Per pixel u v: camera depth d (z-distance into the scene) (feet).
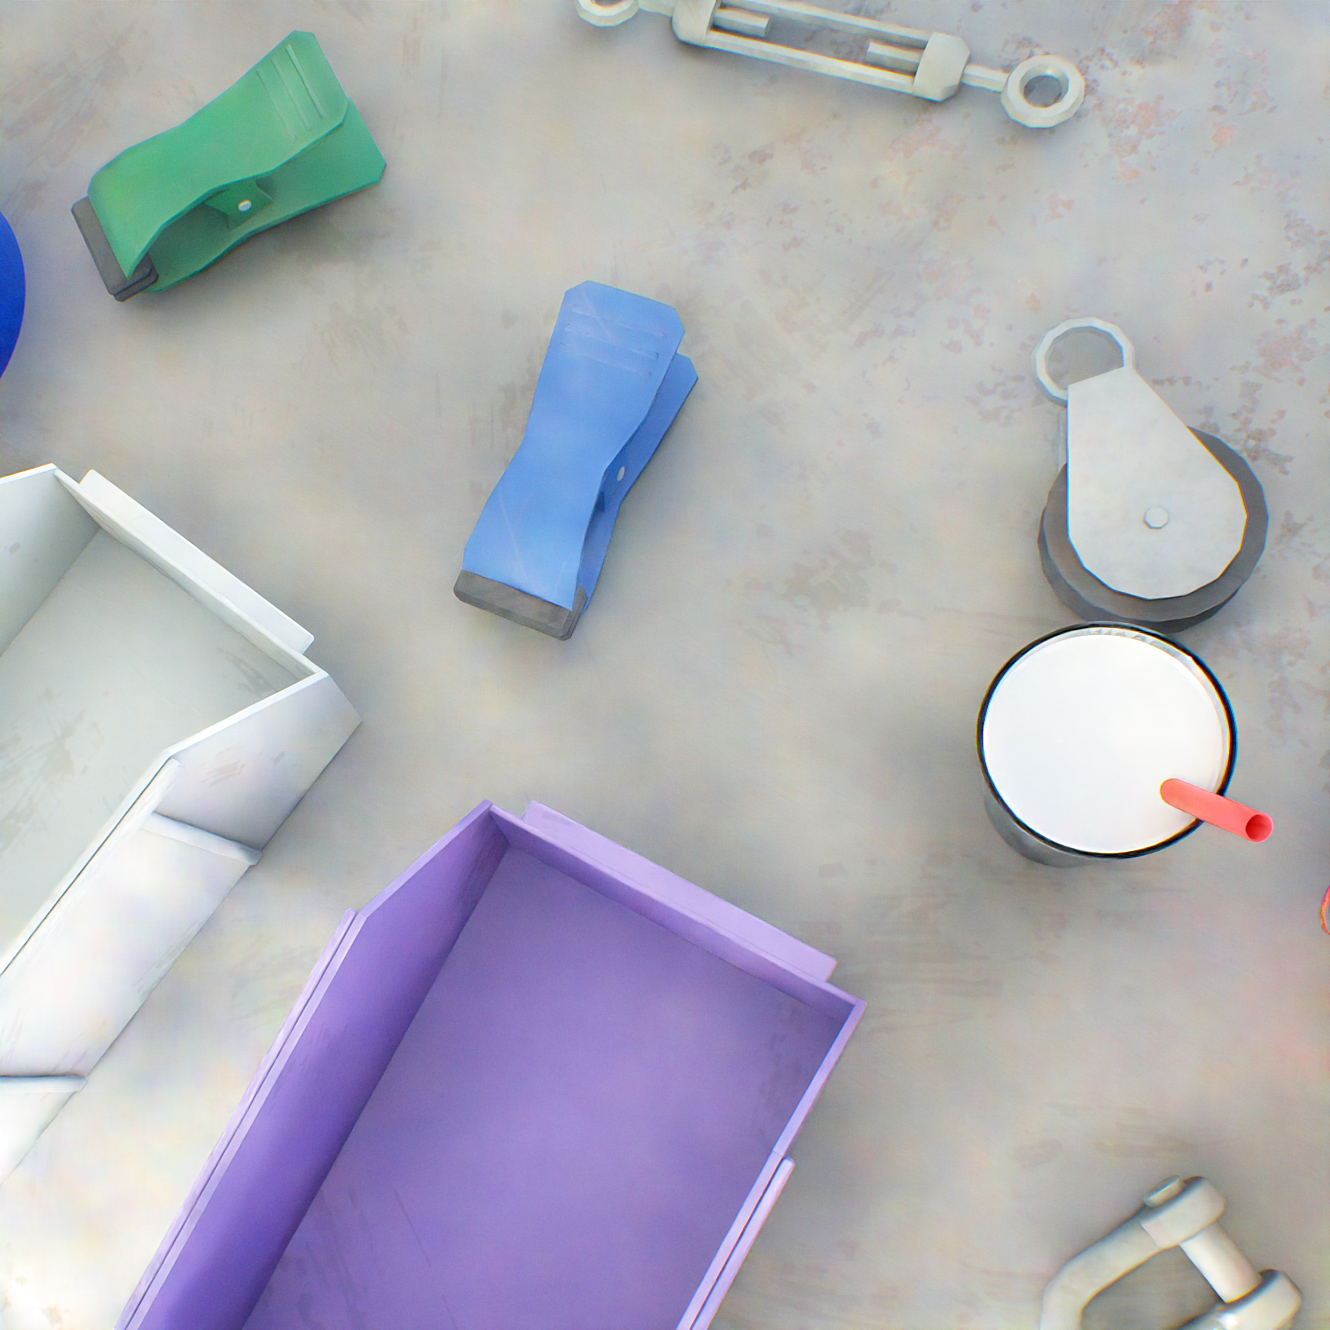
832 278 2.079
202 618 2.178
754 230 2.115
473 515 2.132
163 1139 2.075
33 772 2.194
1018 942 1.886
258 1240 1.873
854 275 2.074
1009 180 2.050
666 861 1.994
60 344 2.319
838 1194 1.881
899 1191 1.867
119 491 2.052
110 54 2.388
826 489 2.032
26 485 2.049
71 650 2.213
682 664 2.034
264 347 2.245
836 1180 1.885
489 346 2.169
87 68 2.392
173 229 2.278
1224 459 1.855
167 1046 2.096
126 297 2.232
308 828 2.106
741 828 1.981
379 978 1.803
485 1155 1.967
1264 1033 1.811
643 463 2.060
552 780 2.045
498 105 2.230
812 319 2.076
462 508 2.137
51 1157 2.104
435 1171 1.977
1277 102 1.992
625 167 2.171
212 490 2.223
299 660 1.954
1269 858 1.842
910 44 2.079
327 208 2.261
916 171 2.080
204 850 1.968
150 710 2.171
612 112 2.190
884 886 1.931
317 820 2.105
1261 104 1.996
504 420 2.146
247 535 2.199
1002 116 2.067
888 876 1.932
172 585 2.197
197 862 1.974
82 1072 2.095
